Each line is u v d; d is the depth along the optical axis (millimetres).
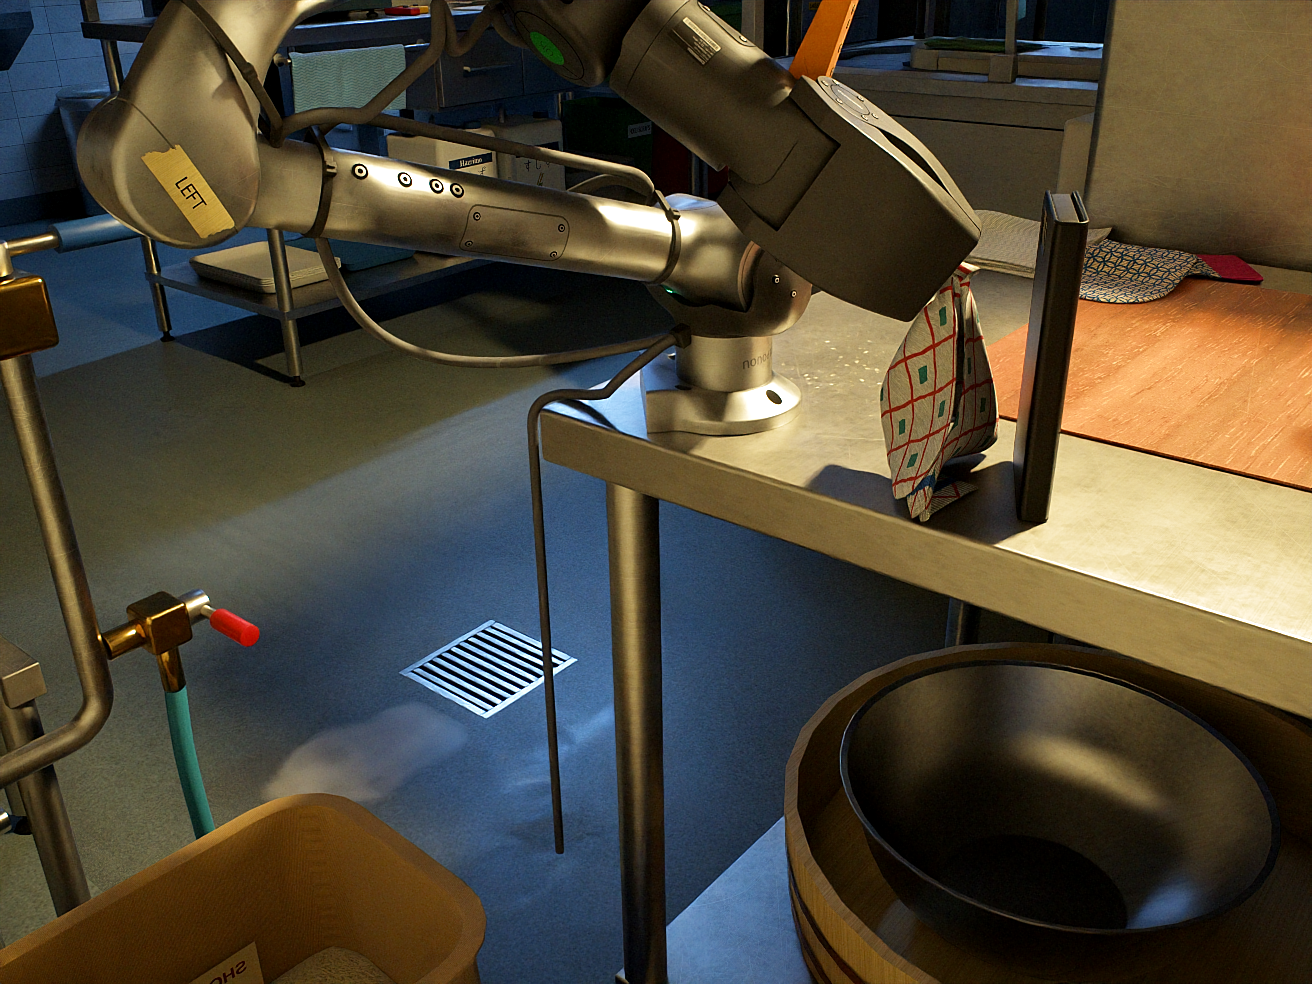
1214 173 1150
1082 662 1281
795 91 624
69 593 867
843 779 1033
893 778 1155
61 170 4922
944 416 642
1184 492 688
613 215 696
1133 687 1152
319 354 3285
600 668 1873
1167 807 1117
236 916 955
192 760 987
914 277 641
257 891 964
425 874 883
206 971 950
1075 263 595
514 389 3010
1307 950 1034
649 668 897
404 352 762
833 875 1125
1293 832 1164
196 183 530
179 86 517
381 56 2868
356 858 960
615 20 637
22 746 883
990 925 916
